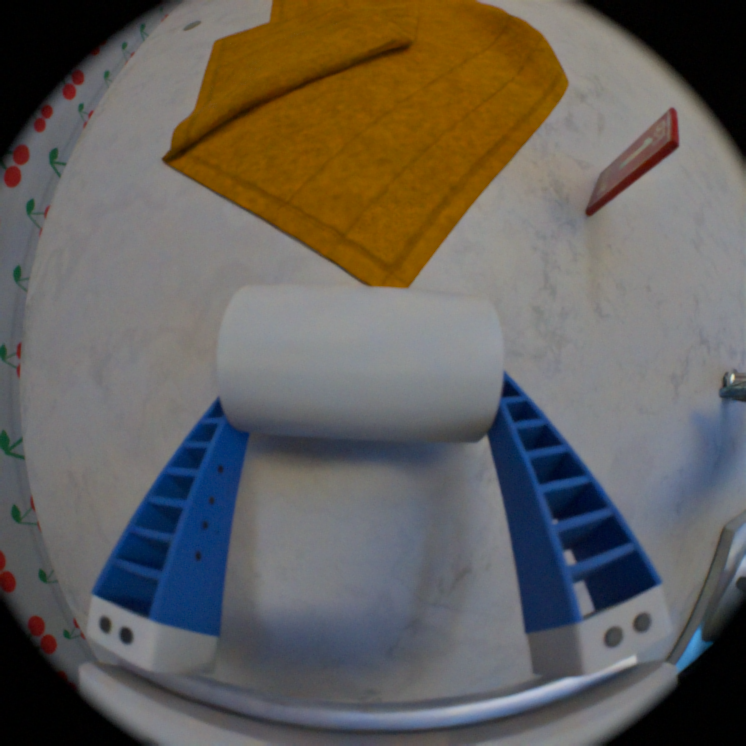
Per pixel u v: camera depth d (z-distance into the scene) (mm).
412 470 129
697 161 139
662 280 134
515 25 113
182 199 131
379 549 128
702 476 131
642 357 132
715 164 141
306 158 130
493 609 128
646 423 131
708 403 132
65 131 112
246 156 130
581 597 129
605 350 132
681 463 131
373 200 130
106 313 129
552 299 132
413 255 130
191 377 129
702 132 142
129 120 133
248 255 131
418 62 133
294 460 129
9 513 97
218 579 69
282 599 127
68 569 124
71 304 129
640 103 139
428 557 129
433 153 131
